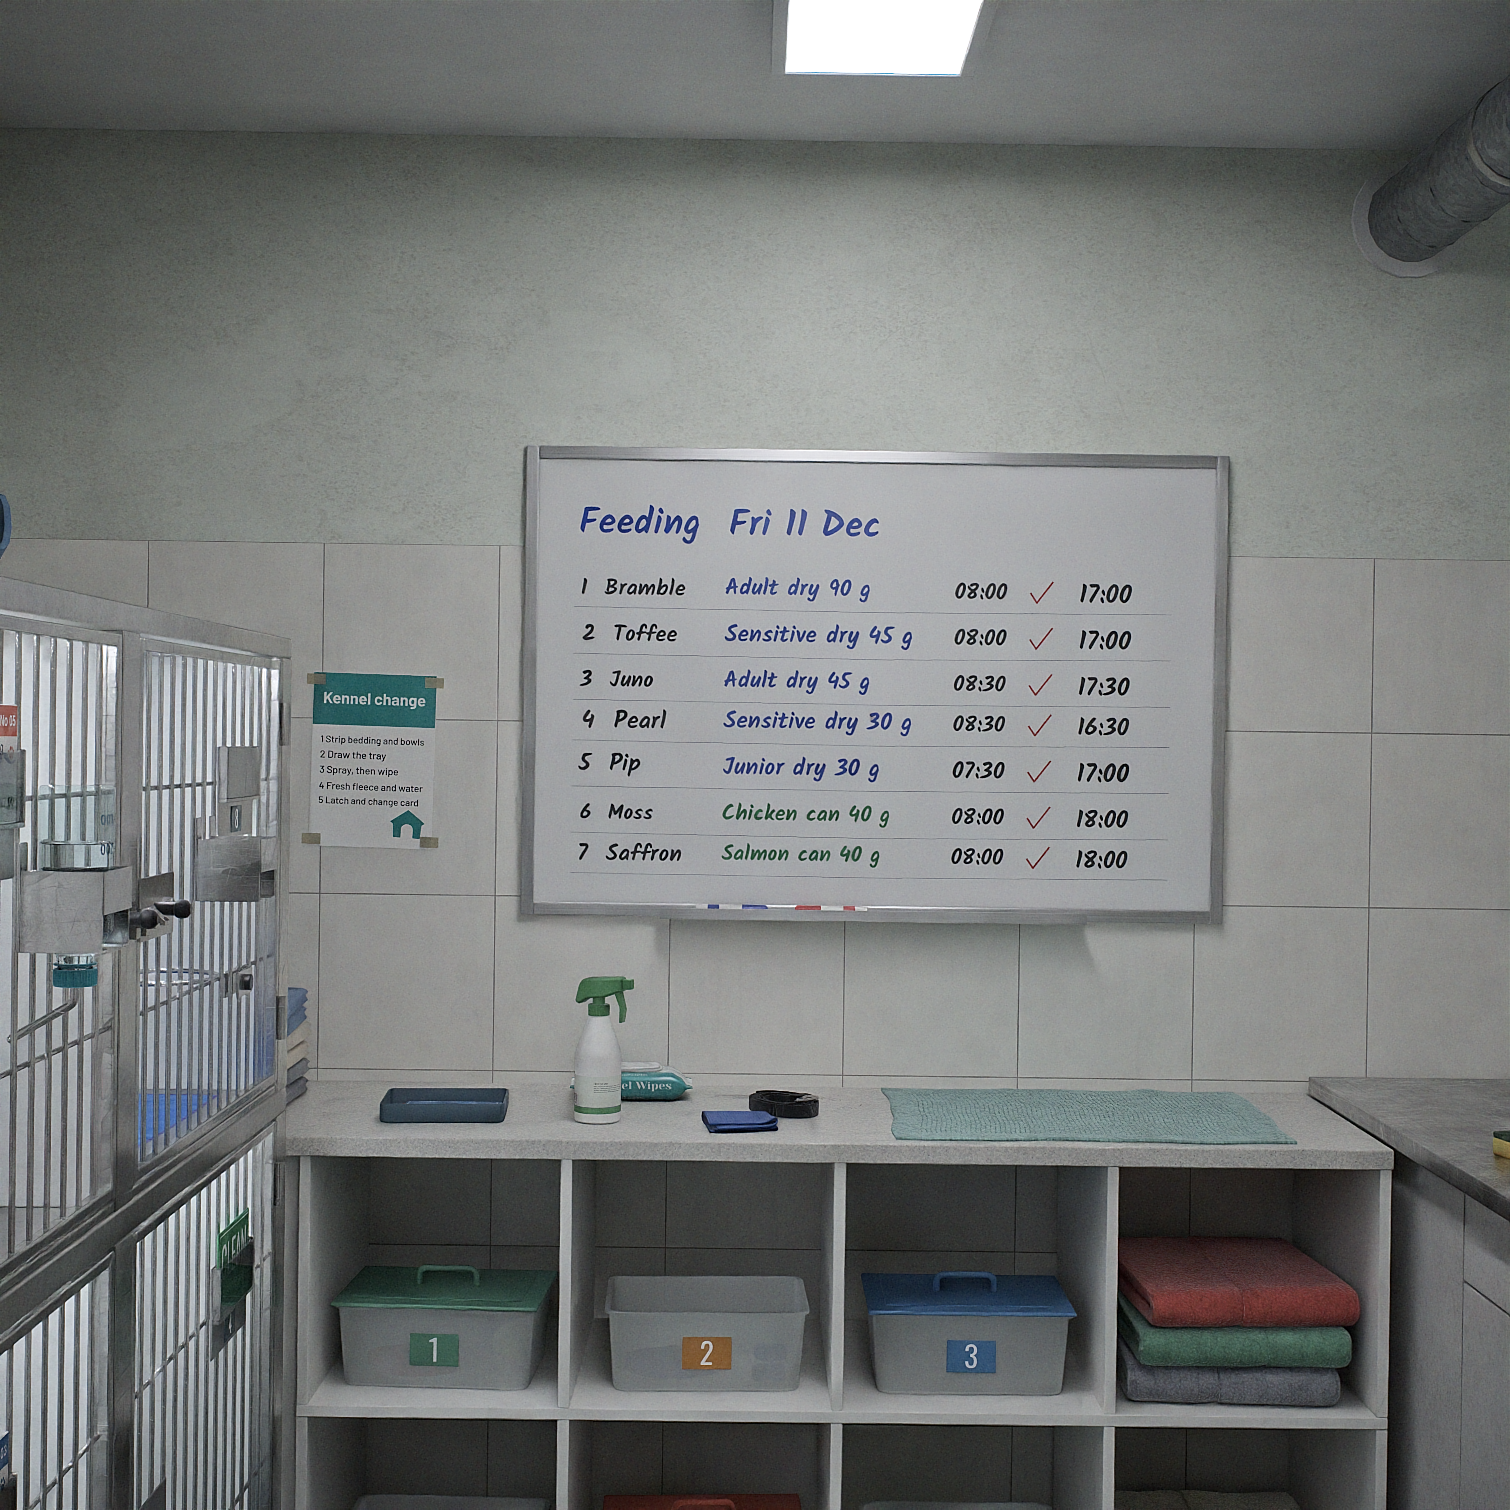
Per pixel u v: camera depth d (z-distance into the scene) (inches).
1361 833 135.33
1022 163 134.92
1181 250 135.02
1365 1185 119.61
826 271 134.88
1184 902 134.80
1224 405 135.10
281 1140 112.62
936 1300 121.22
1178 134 132.32
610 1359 125.93
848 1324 134.21
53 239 134.53
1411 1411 118.00
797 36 110.42
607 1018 121.75
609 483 134.40
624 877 134.55
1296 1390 117.95
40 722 83.81
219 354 134.65
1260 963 135.33
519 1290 122.11
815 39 110.86
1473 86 121.90
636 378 134.84
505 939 135.00
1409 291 135.14
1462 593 135.28
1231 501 135.14
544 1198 135.12
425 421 134.76
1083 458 134.39
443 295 134.72
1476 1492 107.38
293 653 134.80
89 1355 81.05
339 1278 125.21
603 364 134.82
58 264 134.55
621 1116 123.56
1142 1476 135.48
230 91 126.23
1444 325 135.17
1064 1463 130.81
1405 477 135.21
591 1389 120.09
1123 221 134.99
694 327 134.84
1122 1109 127.53
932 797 134.66
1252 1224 135.43
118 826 82.78
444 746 134.90
